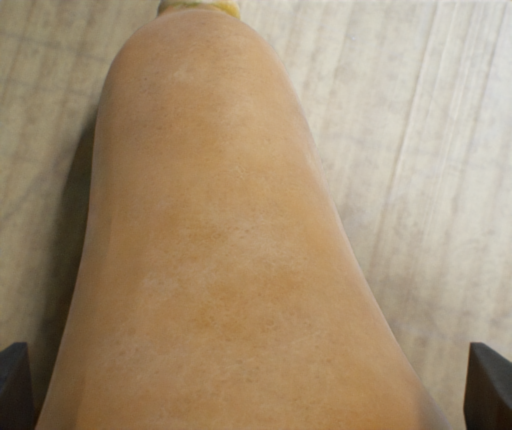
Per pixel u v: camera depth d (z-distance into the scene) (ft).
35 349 0.562
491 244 0.579
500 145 0.588
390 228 0.579
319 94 0.590
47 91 0.585
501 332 0.571
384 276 0.574
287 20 0.597
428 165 0.585
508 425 0.351
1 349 0.561
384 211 0.580
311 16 0.598
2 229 0.572
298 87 0.590
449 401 0.564
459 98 0.592
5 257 0.569
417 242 0.578
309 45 0.595
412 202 0.581
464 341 0.570
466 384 0.412
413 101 0.591
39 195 0.575
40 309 0.565
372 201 0.581
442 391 0.565
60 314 0.565
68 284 0.568
